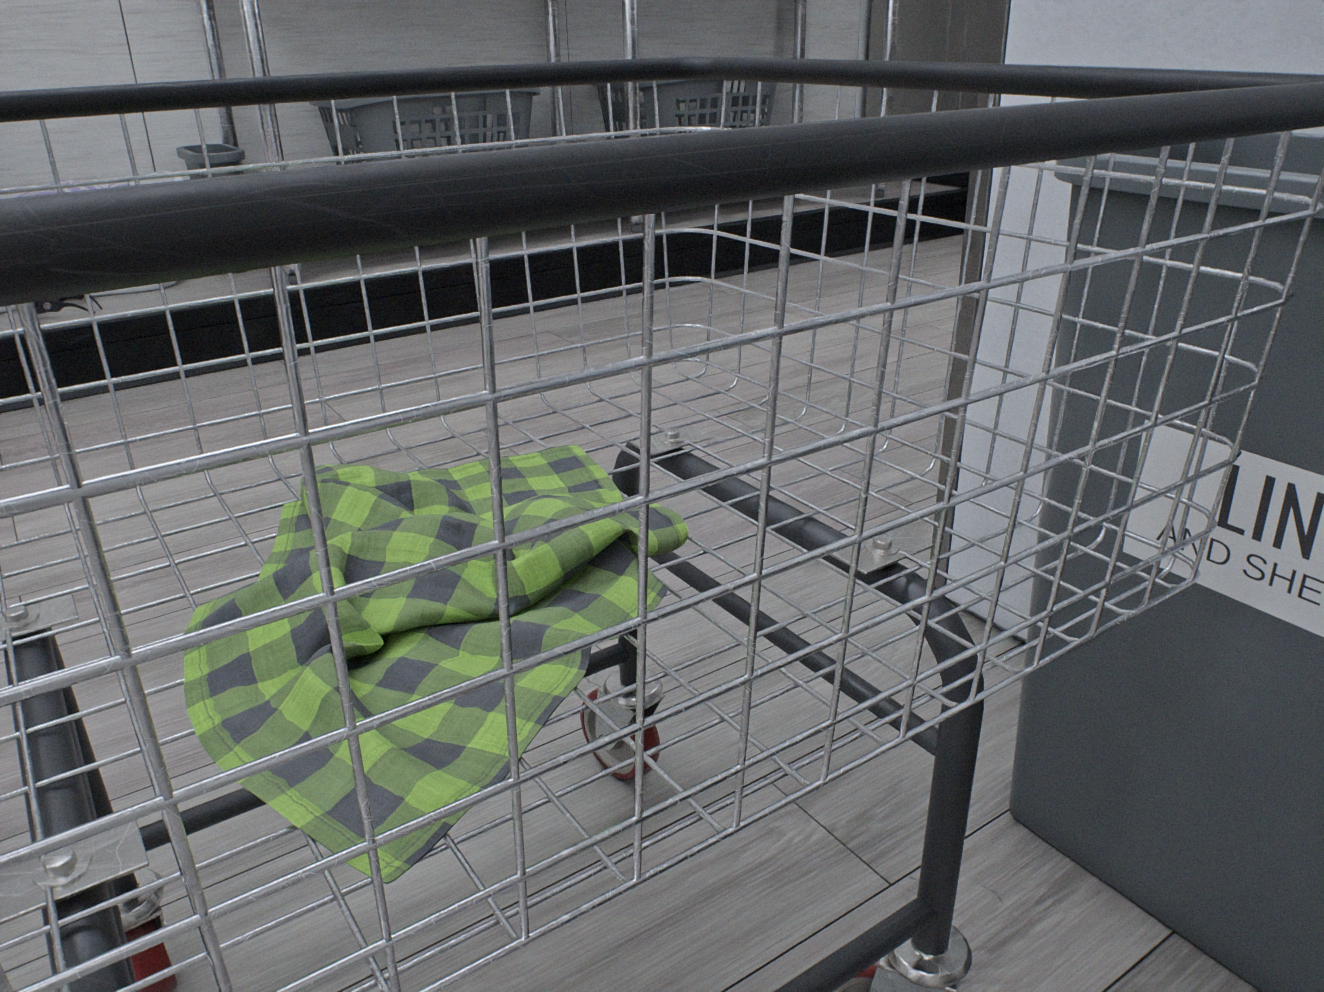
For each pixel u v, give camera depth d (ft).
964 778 2.016
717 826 1.354
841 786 3.335
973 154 0.996
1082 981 2.629
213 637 0.771
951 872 2.125
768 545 4.882
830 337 8.057
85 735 2.250
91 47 8.107
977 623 4.215
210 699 1.637
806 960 2.714
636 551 2.000
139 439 2.336
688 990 2.636
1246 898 2.525
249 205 0.637
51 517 5.325
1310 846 2.334
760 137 0.855
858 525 1.191
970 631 4.162
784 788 3.332
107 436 6.396
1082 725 2.816
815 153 0.881
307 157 9.357
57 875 1.286
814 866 3.019
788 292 9.420
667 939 2.787
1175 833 2.653
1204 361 2.209
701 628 4.226
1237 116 1.240
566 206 0.763
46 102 2.040
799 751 3.500
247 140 9.015
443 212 0.708
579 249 9.026
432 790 1.407
